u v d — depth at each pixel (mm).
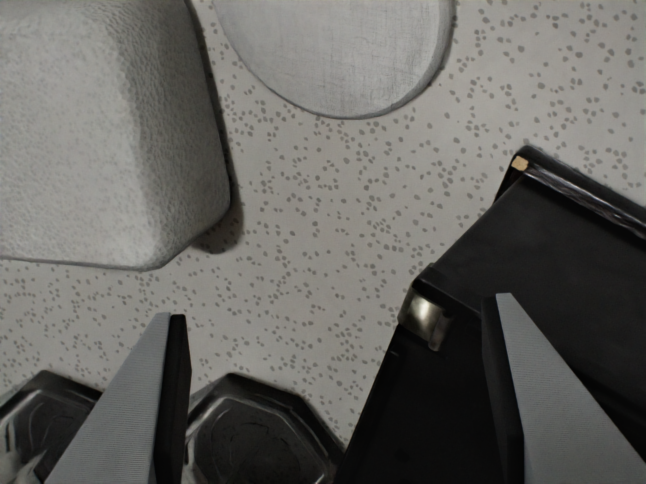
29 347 440
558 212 323
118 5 346
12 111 359
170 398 206
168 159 354
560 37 319
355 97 344
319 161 362
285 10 343
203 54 365
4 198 373
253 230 381
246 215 380
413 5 327
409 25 329
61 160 359
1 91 358
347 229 367
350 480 325
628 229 324
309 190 368
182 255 396
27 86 354
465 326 295
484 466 308
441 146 345
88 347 428
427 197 352
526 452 194
